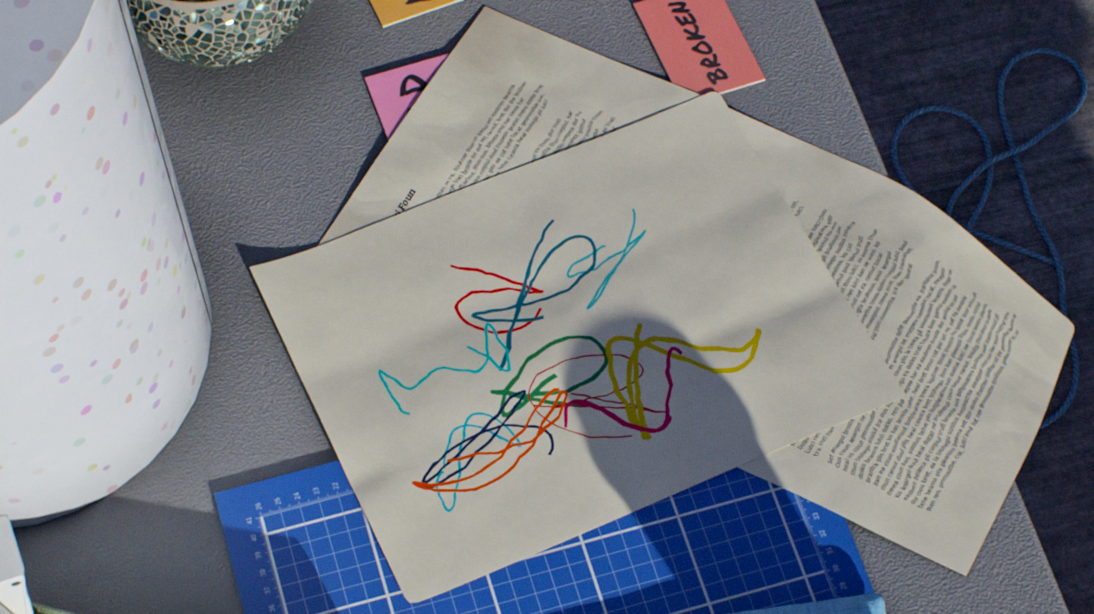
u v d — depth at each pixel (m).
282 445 1.158
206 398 1.171
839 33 2.202
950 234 1.225
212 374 1.178
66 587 1.121
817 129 1.248
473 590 1.115
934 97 2.165
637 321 1.186
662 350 1.179
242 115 1.256
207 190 1.233
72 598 1.118
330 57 1.275
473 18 1.287
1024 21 2.208
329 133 1.250
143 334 1.074
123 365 1.072
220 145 1.247
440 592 1.114
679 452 1.149
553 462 1.146
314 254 1.211
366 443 1.153
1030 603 1.112
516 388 1.167
